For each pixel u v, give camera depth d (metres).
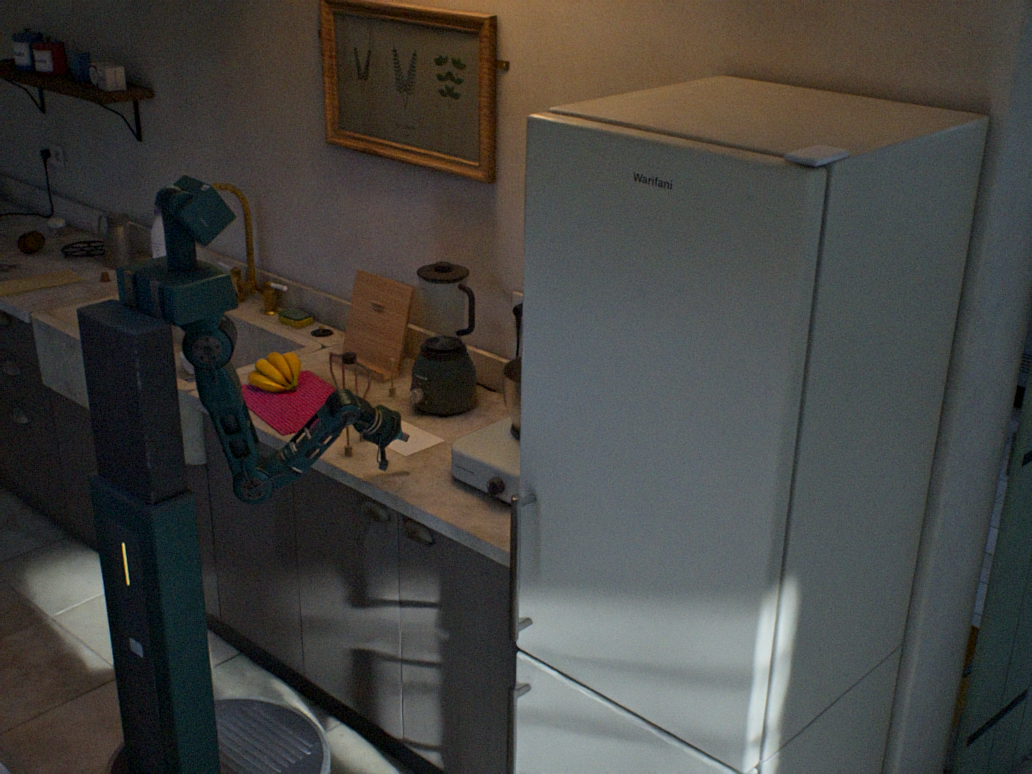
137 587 2.658
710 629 2.328
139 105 4.355
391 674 3.204
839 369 2.171
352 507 3.112
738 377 2.120
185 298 2.466
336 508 3.162
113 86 4.212
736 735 2.360
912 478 2.555
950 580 2.805
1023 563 3.000
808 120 2.254
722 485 2.211
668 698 2.458
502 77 3.152
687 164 2.068
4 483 4.811
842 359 2.169
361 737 3.515
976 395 2.596
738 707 2.336
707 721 2.402
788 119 2.259
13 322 4.181
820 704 2.542
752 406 2.117
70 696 3.660
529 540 2.611
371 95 3.491
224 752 3.070
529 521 2.594
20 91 4.924
